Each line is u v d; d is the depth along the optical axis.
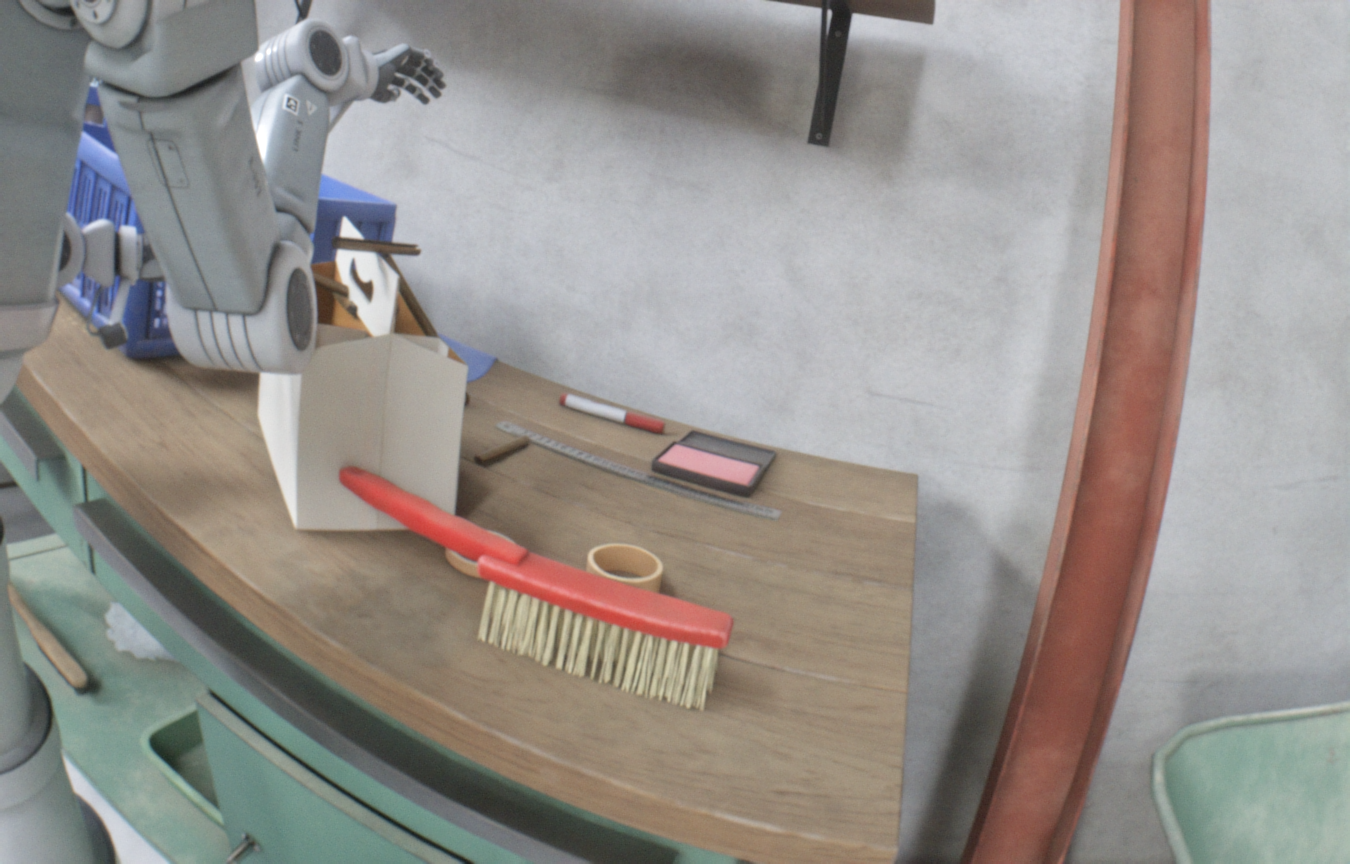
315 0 1.115
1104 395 0.659
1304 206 0.881
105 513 0.265
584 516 0.507
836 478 0.730
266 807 0.189
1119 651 0.515
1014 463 0.826
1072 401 0.843
